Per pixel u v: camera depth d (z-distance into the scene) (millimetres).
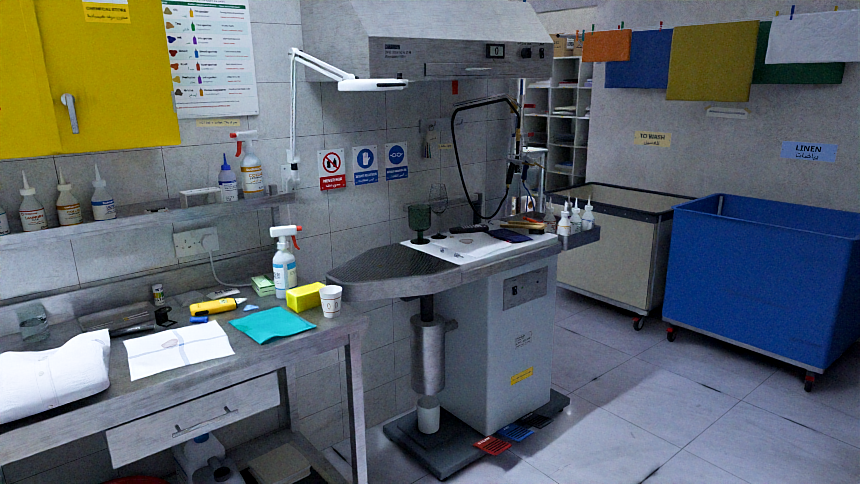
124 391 1325
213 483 1618
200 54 1822
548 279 2485
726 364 3174
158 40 1525
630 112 4040
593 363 3209
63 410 1252
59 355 1287
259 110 1988
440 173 2590
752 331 3034
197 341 1567
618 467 2359
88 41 1425
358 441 1836
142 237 1833
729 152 3560
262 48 1948
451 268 2000
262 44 1945
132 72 1502
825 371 3084
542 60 2220
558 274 4048
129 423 1359
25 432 1197
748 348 3078
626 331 3599
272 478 1909
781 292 2882
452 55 1928
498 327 2336
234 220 2017
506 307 2331
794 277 2820
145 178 1801
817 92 3131
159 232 1864
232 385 1517
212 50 1842
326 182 2218
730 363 3184
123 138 1522
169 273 1882
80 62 1424
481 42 1998
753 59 3158
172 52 1768
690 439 2532
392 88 1510
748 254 2973
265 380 1571
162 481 1769
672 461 2390
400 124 2388
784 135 3299
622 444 2505
